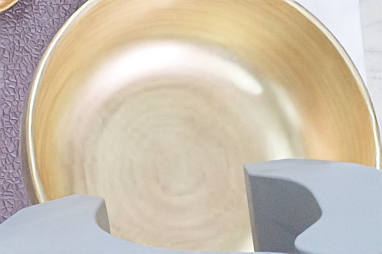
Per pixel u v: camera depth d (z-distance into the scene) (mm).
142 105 334
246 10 327
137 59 335
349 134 324
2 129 319
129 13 320
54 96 312
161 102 336
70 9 340
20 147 278
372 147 307
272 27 330
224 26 336
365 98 309
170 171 329
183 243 322
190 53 342
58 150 315
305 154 341
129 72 334
